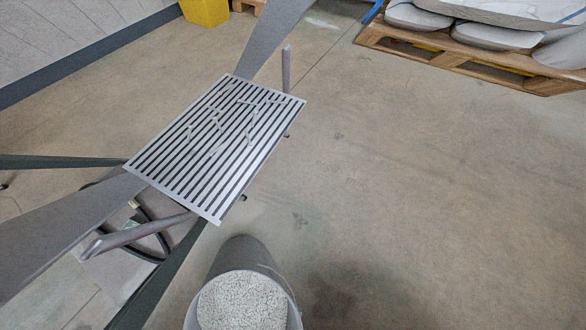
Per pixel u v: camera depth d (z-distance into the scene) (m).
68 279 0.545
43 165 0.319
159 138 0.320
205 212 0.255
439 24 0.843
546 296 0.498
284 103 0.350
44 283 0.541
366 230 0.591
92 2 0.895
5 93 0.867
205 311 0.372
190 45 1.148
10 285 0.080
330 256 0.557
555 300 0.493
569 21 0.619
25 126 0.848
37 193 0.683
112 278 0.374
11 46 0.783
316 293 0.513
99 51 1.069
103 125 0.839
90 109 0.892
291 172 0.699
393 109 0.844
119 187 0.221
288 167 0.710
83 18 0.911
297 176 0.690
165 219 0.228
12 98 0.902
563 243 0.559
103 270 0.382
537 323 0.471
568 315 0.477
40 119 0.868
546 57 0.777
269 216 0.620
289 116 0.339
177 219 0.246
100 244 0.145
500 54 0.835
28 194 0.682
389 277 0.527
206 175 0.283
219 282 0.401
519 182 0.657
